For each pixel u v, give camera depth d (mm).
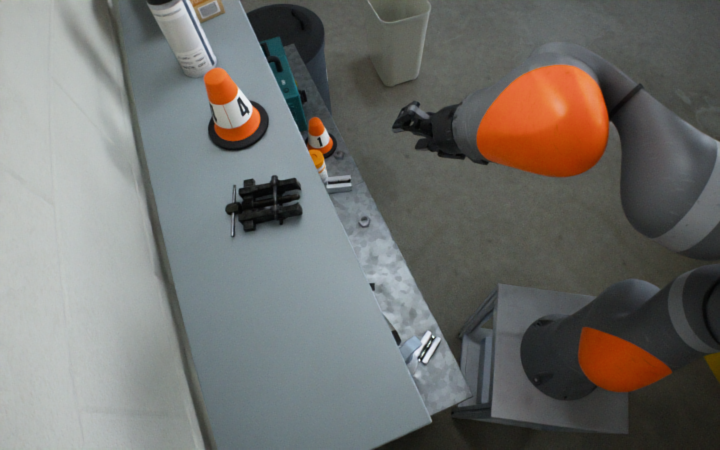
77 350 337
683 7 2698
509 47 2600
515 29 2666
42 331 302
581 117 412
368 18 2279
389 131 2391
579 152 427
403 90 2509
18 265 303
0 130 335
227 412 513
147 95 748
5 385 243
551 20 2686
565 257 2005
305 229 610
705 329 540
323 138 1214
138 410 392
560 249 2024
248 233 614
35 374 275
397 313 1051
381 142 2363
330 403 509
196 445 481
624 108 473
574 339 938
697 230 410
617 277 1942
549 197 2144
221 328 558
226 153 677
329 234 604
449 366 989
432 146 707
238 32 798
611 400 1071
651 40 2567
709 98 2344
